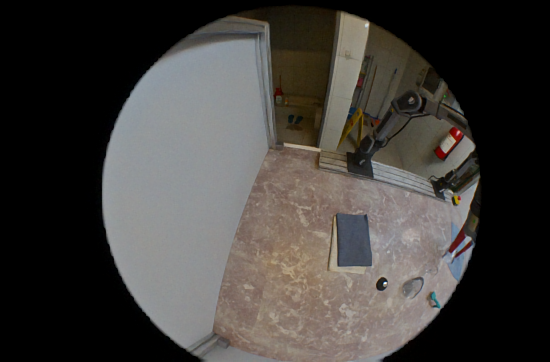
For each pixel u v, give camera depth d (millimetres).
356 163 583
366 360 177
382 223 500
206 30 68
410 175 587
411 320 249
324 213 526
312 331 302
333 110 1135
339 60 683
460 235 151
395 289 352
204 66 146
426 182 568
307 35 1219
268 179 602
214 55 149
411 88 1168
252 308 346
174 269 181
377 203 547
